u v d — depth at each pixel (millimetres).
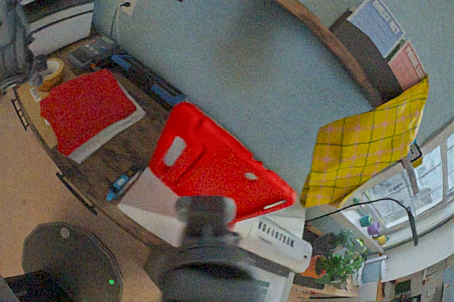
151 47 548
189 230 120
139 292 668
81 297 343
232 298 72
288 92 493
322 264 557
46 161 712
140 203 363
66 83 343
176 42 508
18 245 322
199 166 301
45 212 577
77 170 309
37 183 612
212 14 415
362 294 701
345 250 722
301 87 467
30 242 317
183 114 242
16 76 99
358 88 393
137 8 452
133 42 554
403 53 199
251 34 422
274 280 434
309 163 629
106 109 408
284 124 567
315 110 493
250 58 469
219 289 74
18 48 63
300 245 482
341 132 281
